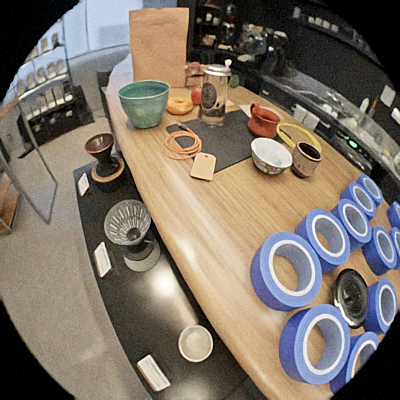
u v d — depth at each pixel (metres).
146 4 1.712
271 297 0.217
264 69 1.781
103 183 0.629
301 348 0.166
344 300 0.218
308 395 0.146
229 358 0.381
